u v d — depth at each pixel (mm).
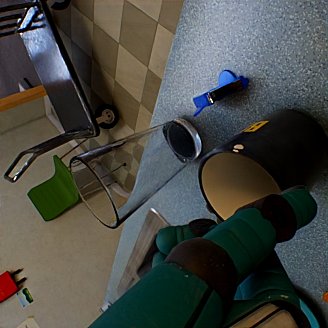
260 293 81
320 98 220
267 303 72
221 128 316
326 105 219
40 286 2273
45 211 2625
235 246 79
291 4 201
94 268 2476
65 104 2202
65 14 2118
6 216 2551
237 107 286
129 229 695
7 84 4402
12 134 3118
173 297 61
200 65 295
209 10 255
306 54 212
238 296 113
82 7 1912
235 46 254
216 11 250
